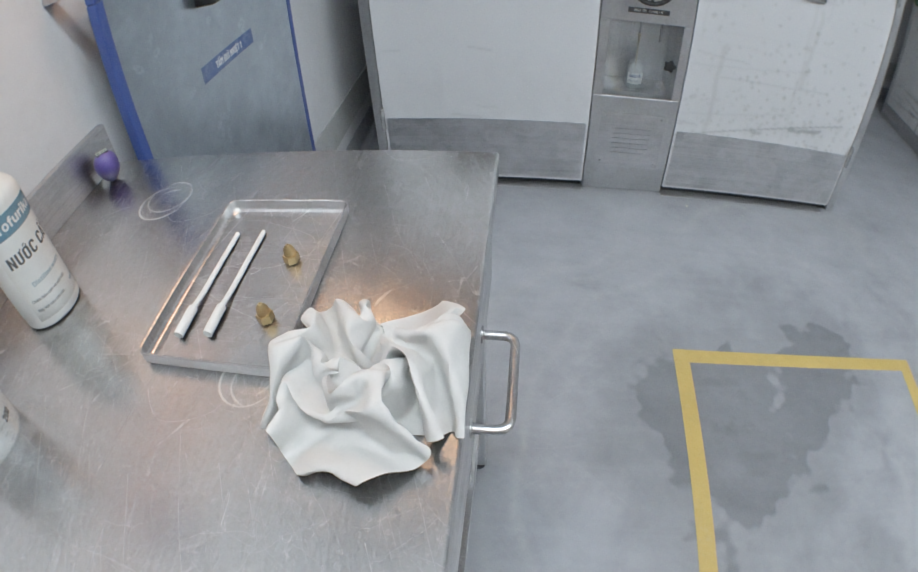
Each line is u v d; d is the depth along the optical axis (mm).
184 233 647
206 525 388
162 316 530
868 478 1246
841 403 1426
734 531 1204
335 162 737
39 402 469
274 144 1420
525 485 1336
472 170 706
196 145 1035
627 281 1814
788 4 1470
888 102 2742
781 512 1221
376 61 1890
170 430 449
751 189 2078
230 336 520
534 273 1856
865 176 2289
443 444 436
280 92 1404
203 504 401
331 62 1970
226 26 1056
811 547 1142
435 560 371
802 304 1710
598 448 1396
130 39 751
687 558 1171
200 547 375
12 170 634
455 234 616
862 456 1296
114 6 684
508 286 1818
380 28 1776
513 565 1195
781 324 1653
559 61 1803
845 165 1879
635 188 2172
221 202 688
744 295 1750
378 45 1828
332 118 2039
